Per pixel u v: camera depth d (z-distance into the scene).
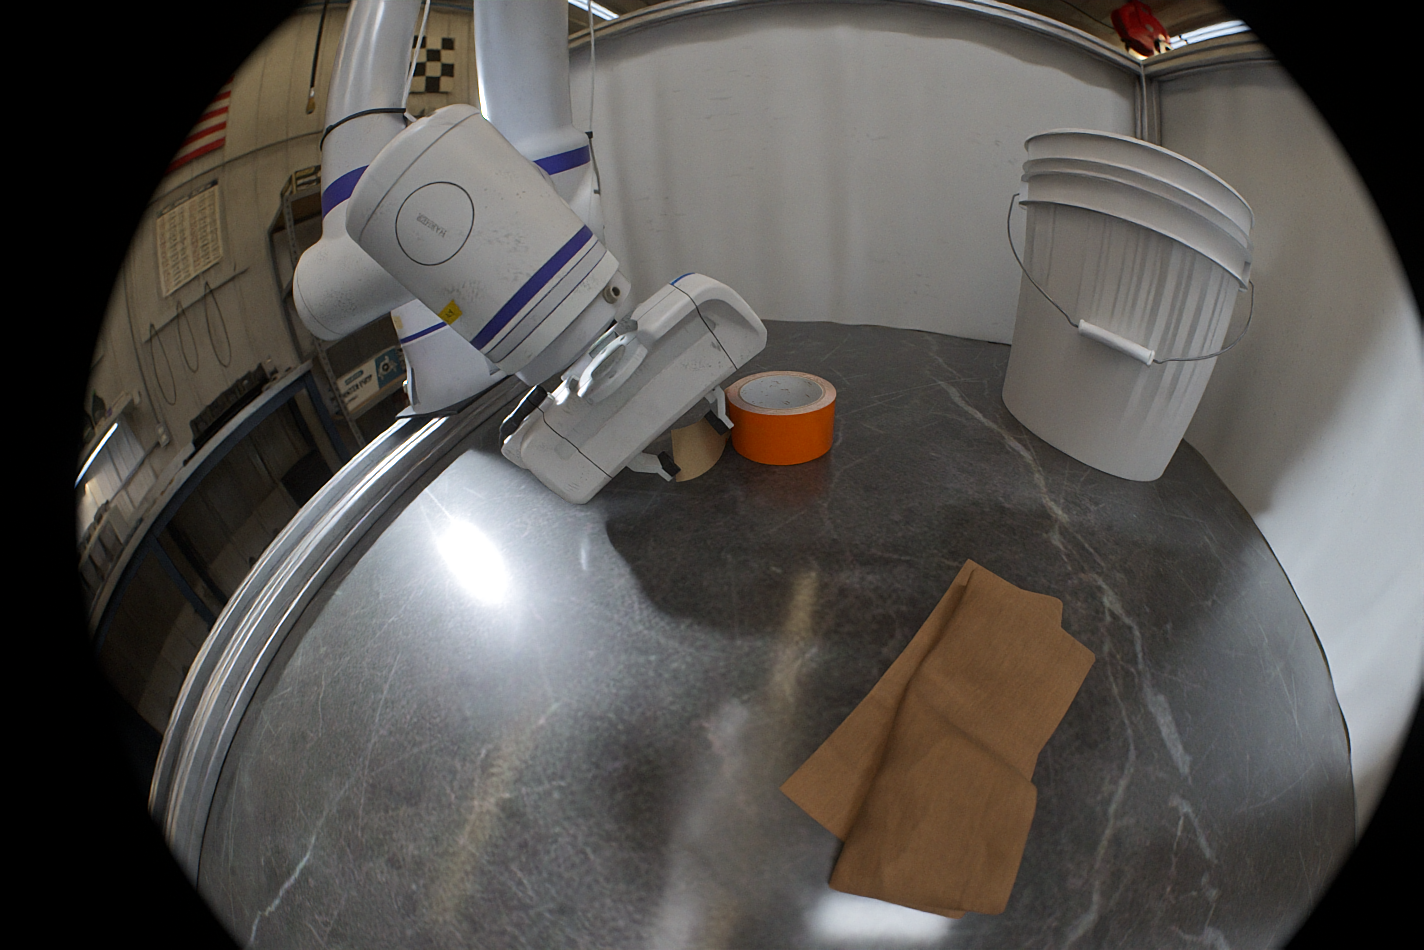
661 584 0.256
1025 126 0.371
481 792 0.141
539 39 0.161
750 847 0.134
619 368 0.230
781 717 0.186
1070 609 0.216
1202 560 0.224
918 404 0.446
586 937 0.091
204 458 0.373
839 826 0.139
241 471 0.783
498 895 0.098
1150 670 0.166
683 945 0.095
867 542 0.278
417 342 0.378
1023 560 0.254
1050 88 0.287
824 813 0.145
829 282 0.690
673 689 0.199
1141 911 0.054
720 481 0.340
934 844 0.105
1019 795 0.101
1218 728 0.113
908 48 0.325
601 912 0.103
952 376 0.519
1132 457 0.306
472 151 0.098
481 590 0.251
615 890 0.113
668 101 0.468
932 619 0.222
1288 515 0.181
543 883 0.109
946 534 0.280
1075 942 0.060
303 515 0.274
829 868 0.124
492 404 0.494
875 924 0.100
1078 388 0.317
